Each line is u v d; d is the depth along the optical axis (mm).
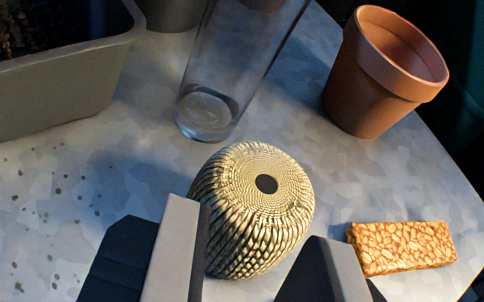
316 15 537
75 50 237
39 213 257
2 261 228
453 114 1094
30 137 287
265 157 253
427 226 353
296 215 236
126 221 60
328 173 370
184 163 323
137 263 53
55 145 292
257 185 240
